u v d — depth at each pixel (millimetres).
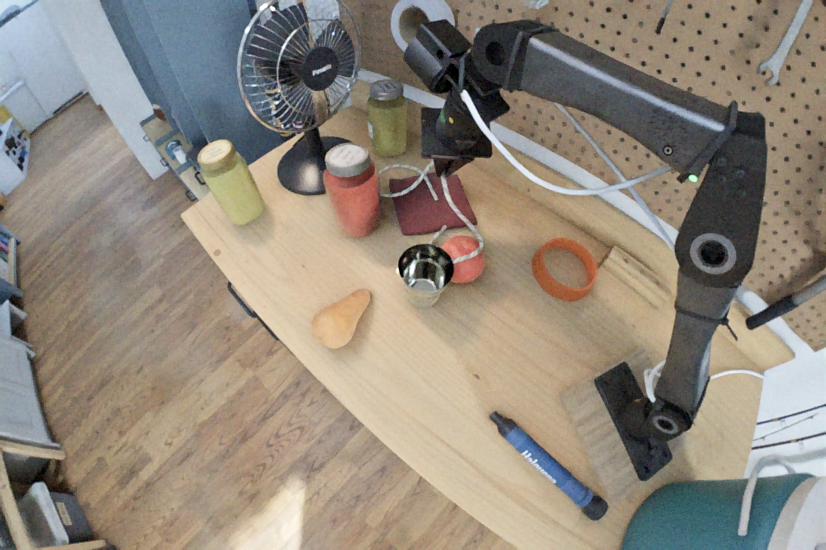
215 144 510
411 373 469
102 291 1492
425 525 987
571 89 212
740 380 428
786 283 321
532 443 385
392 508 1023
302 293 540
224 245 595
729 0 189
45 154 2461
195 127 1302
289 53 447
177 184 1967
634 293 536
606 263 546
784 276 319
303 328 506
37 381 1148
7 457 694
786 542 99
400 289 546
